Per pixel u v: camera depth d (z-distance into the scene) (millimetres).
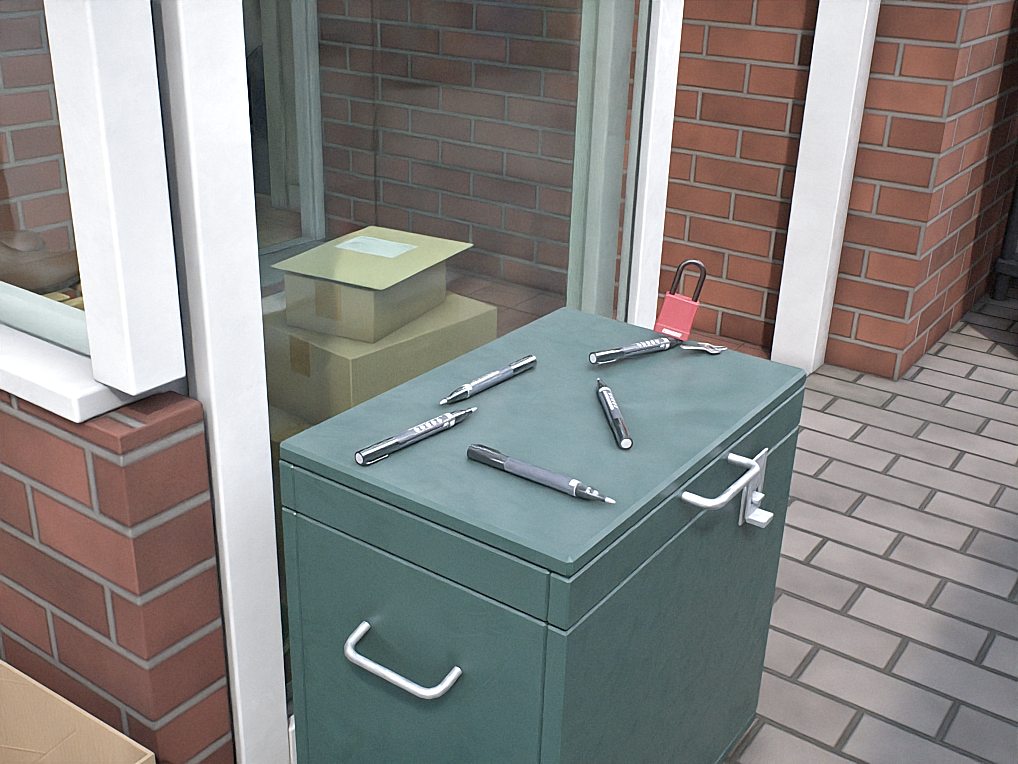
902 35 2302
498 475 990
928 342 2703
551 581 885
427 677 1015
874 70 2357
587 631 927
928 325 2656
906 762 1404
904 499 2034
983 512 1999
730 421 1108
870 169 2427
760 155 2565
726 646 1255
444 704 1013
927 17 2264
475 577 936
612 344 1293
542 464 1011
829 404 2417
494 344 1282
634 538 958
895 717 1482
